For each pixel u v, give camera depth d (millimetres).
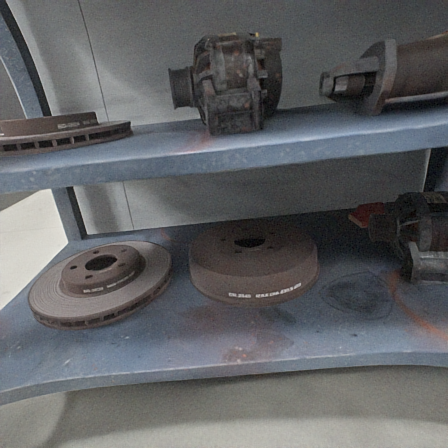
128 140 477
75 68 801
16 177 323
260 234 665
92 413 557
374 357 428
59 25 766
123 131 542
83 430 534
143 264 670
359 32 778
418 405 523
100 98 829
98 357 468
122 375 438
